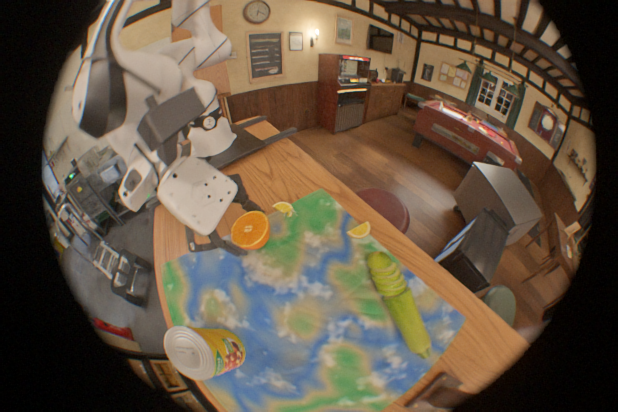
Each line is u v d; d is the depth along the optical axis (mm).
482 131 1711
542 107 1141
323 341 154
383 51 2936
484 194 1058
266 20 1508
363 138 2866
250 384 74
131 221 1177
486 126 1956
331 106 2605
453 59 2985
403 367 97
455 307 162
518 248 911
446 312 160
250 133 591
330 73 2293
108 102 52
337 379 97
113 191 1162
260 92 2169
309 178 441
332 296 216
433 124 2201
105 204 814
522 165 2212
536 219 581
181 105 111
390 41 2862
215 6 825
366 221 329
